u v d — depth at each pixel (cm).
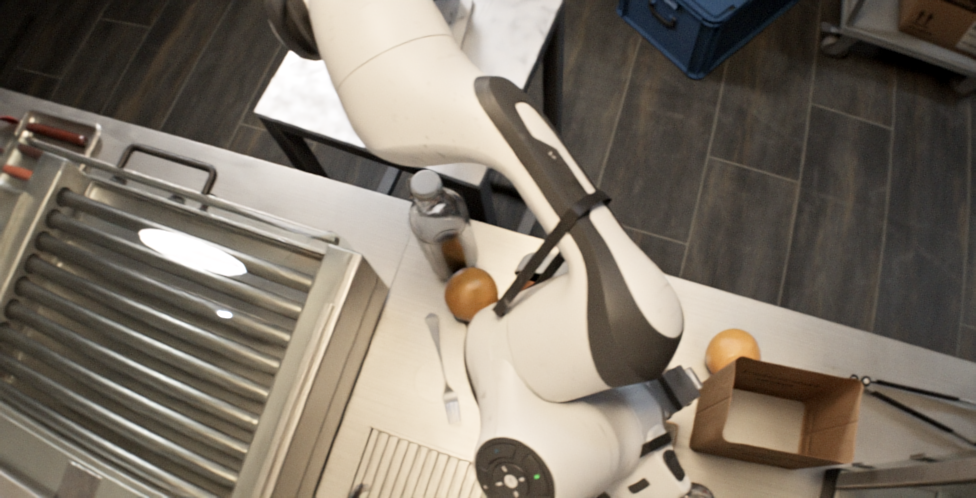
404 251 102.4
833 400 79.3
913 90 210.5
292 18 61.0
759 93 214.1
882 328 183.6
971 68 188.2
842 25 198.5
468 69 52.8
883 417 87.3
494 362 52.1
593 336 47.0
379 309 96.5
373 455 91.4
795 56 218.3
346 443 92.7
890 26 197.2
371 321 94.4
